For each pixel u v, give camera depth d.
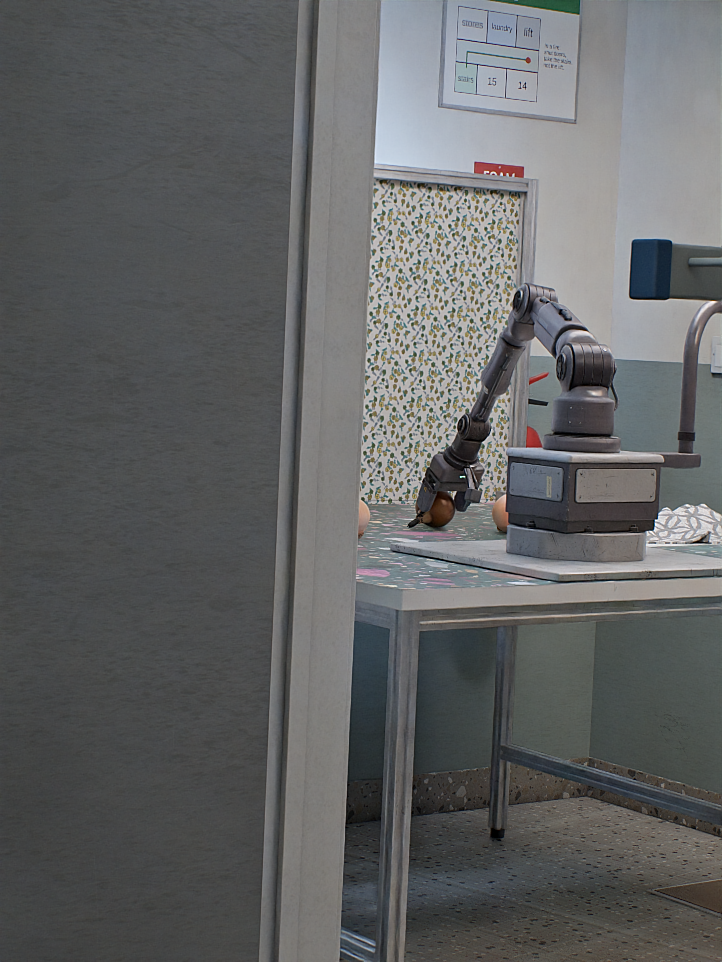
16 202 2.413
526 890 4.448
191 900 2.606
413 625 3.160
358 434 2.753
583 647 5.358
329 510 2.725
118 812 2.543
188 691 2.580
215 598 2.590
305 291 2.667
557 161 5.184
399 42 4.889
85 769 2.516
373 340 4.642
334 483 2.726
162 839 2.578
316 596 2.724
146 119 2.490
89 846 2.527
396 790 3.166
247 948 2.653
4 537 2.438
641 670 5.239
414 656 3.165
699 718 5.076
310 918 2.759
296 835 2.721
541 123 5.146
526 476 3.571
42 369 2.446
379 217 4.625
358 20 2.690
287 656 2.702
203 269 2.545
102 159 2.465
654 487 3.589
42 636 2.473
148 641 2.546
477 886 4.462
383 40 4.863
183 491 2.555
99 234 2.470
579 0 5.175
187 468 2.555
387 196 4.633
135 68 2.478
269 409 2.608
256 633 2.624
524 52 5.091
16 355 2.428
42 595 2.469
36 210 2.427
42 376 2.447
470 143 5.028
